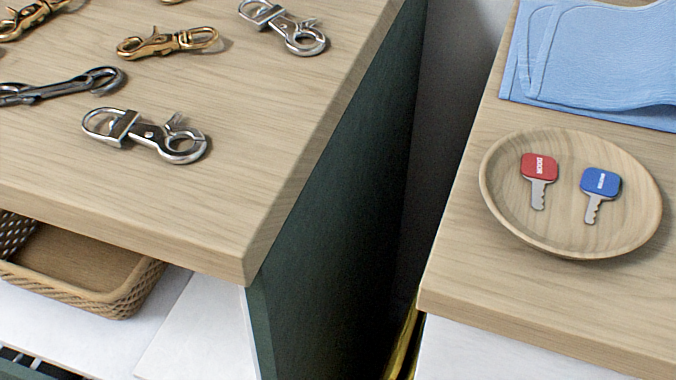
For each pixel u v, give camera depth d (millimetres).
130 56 546
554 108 509
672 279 403
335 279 720
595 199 437
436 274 406
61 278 985
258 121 502
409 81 845
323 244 619
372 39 591
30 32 581
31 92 511
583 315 386
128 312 928
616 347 374
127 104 515
